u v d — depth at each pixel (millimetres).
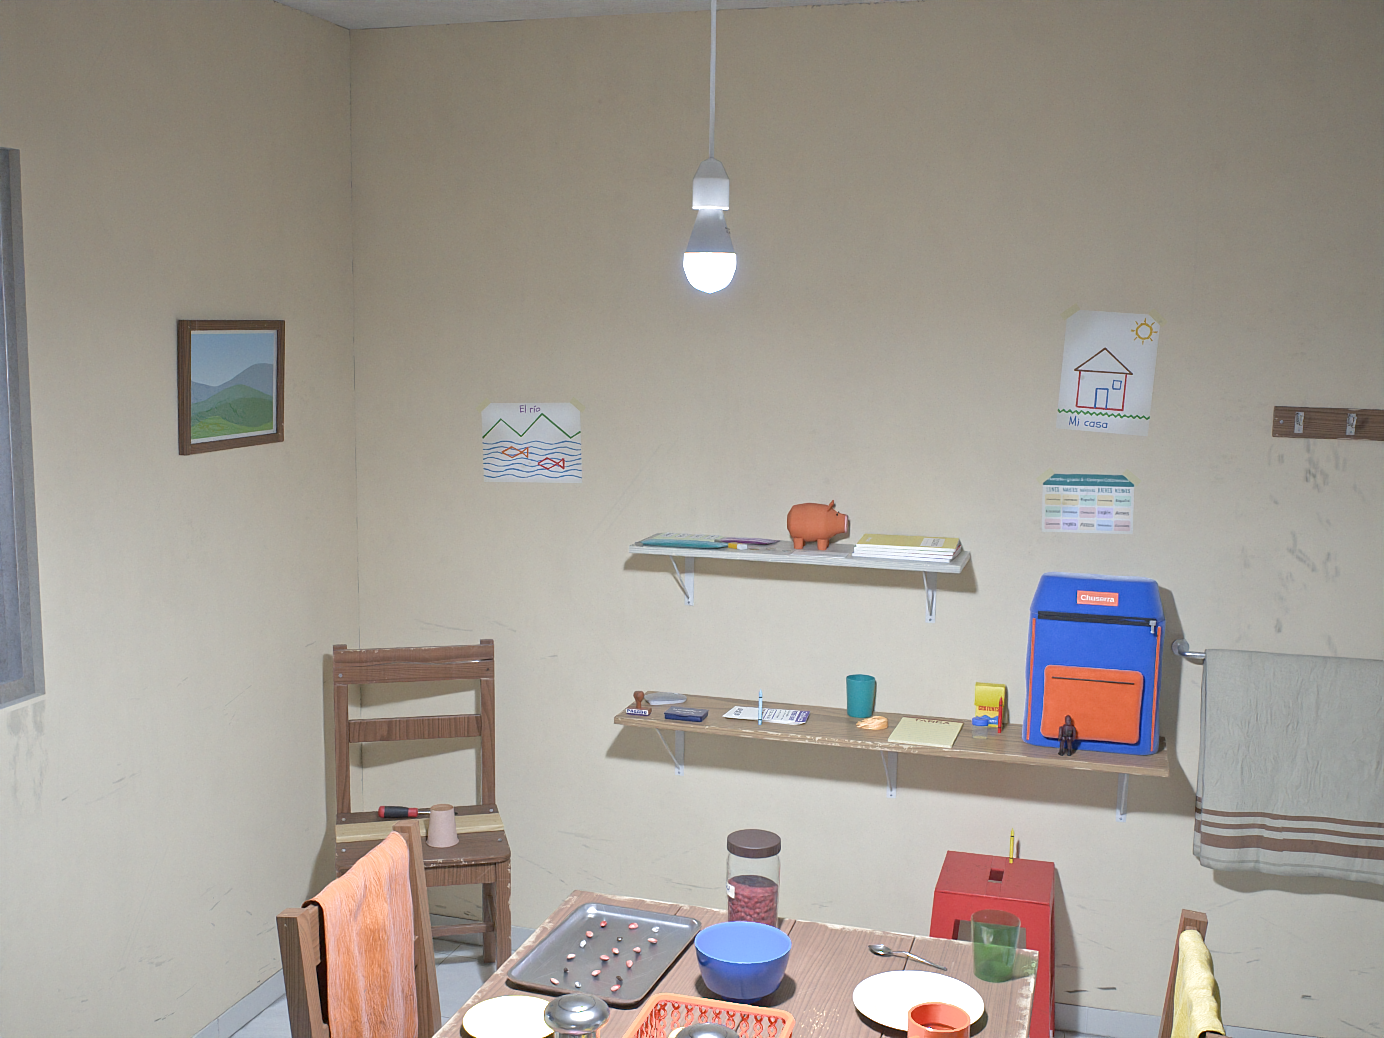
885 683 3552
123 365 2950
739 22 3440
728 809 3717
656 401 3627
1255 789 3222
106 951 2990
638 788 3783
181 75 3075
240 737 3432
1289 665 3185
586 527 3727
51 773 2805
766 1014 1910
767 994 2068
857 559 3304
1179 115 3183
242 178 3315
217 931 3378
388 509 3887
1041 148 3278
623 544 3704
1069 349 3319
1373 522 3178
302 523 3651
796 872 3686
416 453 3841
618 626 3738
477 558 3830
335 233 3726
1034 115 3273
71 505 2822
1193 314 3231
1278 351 3189
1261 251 3172
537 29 3588
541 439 3730
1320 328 3158
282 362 3478
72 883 2878
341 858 3395
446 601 3873
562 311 3668
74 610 2847
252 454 3419
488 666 3750
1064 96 3249
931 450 3443
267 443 3451
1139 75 3196
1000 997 2112
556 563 3765
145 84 2962
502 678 3855
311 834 3771
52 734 2802
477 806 3778
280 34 3428
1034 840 3496
